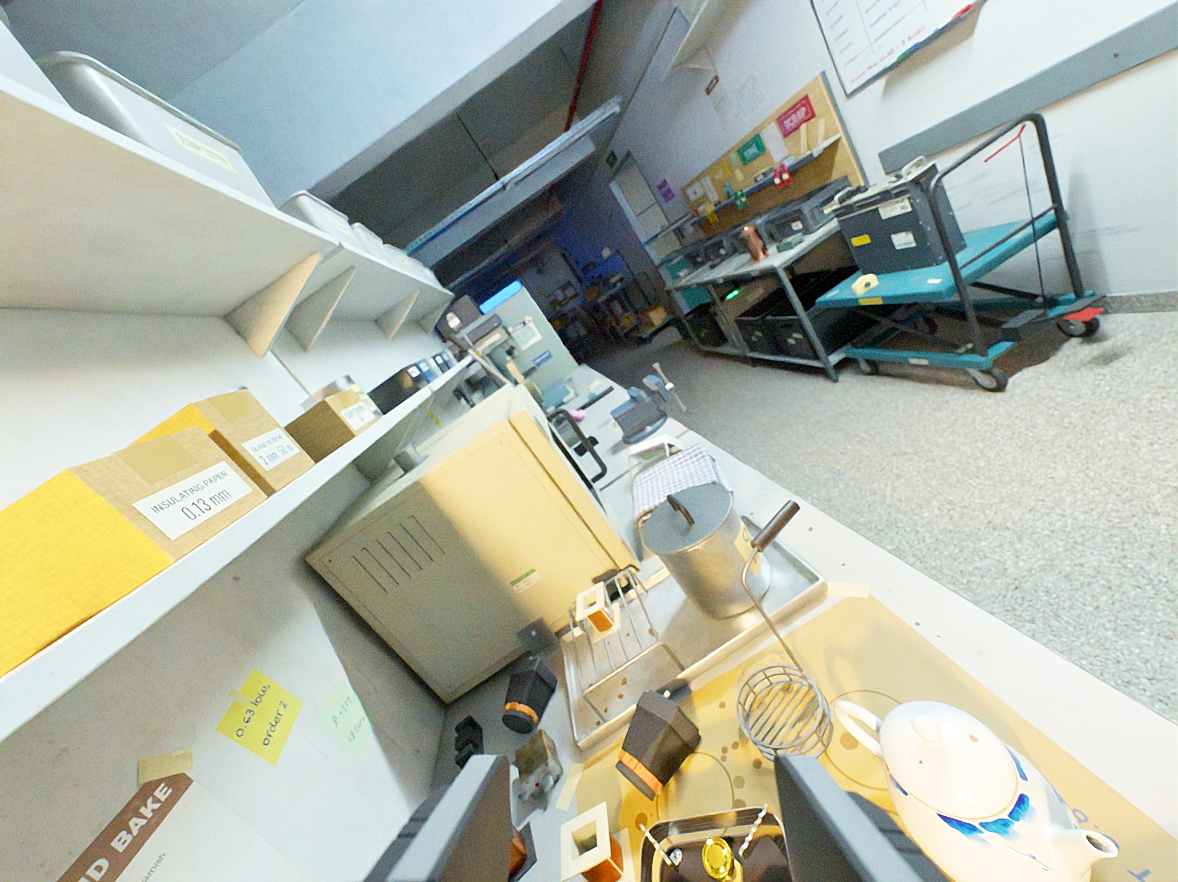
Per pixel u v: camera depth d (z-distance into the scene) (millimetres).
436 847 66
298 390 1028
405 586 724
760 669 492
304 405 828
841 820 69
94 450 546
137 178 504
